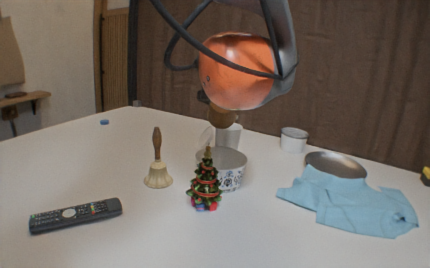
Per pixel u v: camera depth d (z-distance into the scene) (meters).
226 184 0.607
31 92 1.265
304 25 0.879
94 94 1.758
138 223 0.483
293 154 0.900
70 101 1.577
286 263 0.408
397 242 0.449
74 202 0.519
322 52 0.885
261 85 0.334
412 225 0.502
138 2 1.200
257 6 0.279
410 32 0.685
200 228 0.488
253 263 0.407
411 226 0.498
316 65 0.911
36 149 0.755
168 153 0.824
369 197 0.627
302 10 0.860
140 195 0.579
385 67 0.774
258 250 0.438
